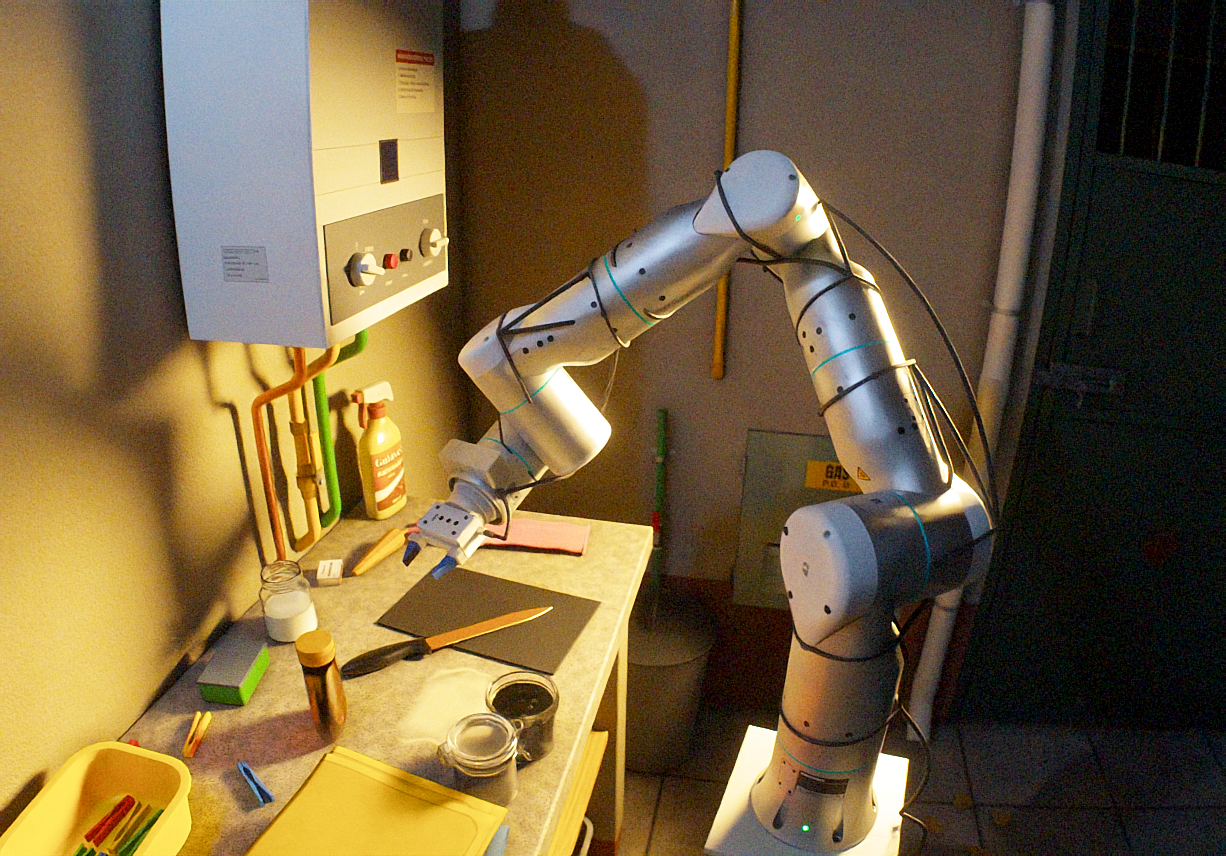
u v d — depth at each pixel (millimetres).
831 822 815
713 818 1756
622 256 901
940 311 1663
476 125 1709
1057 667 1933
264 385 1110
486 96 1681
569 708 946
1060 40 1409
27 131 633
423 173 1080
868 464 785
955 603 1821
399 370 1560
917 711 1936
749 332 1764
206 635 997
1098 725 1989
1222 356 1568
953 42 1459
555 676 1002
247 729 862
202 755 811
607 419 1905
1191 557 1751
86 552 772
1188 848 1537
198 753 813
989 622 1907
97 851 652
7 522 659
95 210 744
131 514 846
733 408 1835
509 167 1730
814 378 845
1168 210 1490
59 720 722
